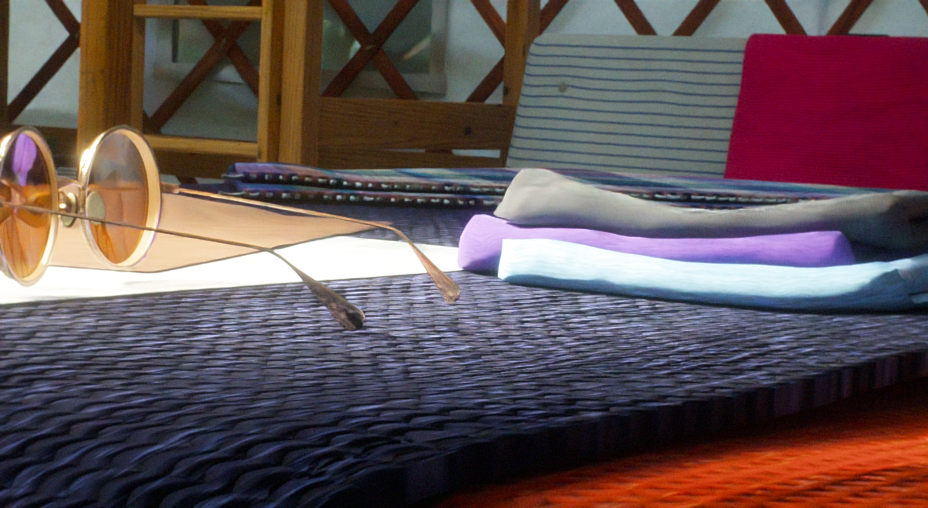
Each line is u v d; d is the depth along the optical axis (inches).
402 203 54.86
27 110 227.78
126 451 19.12
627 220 34.41
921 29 186.63
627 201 34.54
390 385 21.81
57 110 227.48
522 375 22.65
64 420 20.34
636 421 20.05
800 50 155.62
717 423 21.28
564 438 19.15
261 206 52.46
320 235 42.24
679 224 34.00
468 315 29.57
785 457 20.65
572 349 25.90
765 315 31.31
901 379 25.77
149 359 23.51
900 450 21.84
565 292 33.62
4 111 219.92
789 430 22.93
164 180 226.58
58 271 32.93
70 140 212.67
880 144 150.22
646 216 34.26
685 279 32.48
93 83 113.13
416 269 36.20
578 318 29.82
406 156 187.15
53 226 29.96
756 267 32.19
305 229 43.45
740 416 21.66
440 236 44.85
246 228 42.96
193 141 160.54
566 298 32.65
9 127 218.01
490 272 36.65
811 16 194.26
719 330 28.64
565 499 18.11
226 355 24.18
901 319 30.06
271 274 34.06
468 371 23.30
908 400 27.10
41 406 20.85
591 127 165.02
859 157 150.94
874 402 26.53
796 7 195.33
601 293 33.72
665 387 21.89
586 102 165.89
